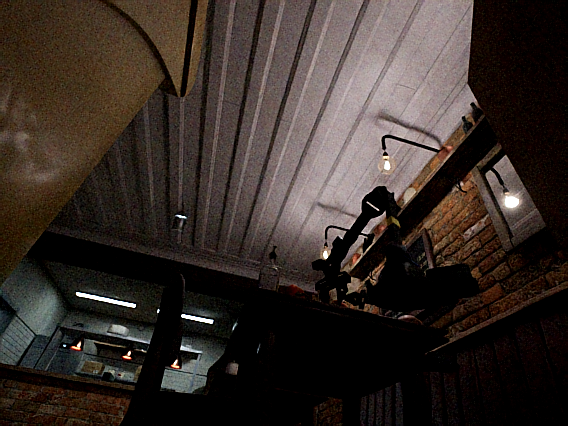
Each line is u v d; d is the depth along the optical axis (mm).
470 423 1484
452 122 2545
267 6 2141
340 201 3508
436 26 2144
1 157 351
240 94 2673
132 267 4338
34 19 335
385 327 1035
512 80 154
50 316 6603
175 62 825
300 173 3231
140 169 3434
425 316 2303
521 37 139
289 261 4493
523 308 1400
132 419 856
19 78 341
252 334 1213
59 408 3245
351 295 1641
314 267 1198
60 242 4280
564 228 128
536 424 1214
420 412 963
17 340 5667
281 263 4601
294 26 2237
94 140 556
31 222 446
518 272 1668
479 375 1541
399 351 1080
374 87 2494
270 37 2286
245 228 4065
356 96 2576
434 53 2271
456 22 2114
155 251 4545
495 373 1461
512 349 1418
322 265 1190
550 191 134
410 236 2785
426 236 2438
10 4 301
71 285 6472
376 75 2432
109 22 483
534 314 1387
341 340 1050
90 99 499
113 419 3305
